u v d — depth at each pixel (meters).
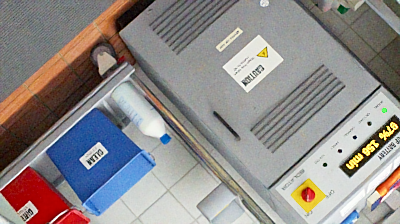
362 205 3.494
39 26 3.099
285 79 3.267
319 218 3.133
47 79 3.437
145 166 3.625
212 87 3.294
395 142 3.162
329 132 3.218
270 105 3.252
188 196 3.719
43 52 3.252
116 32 3.554
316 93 3.241
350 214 3.414
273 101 3.254
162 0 3.398
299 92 3.250
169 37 3.357
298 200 3.155
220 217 3.587
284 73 3.273
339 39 3.743
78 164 3.425
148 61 3.348
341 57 3.260
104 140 3.435
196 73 3.314
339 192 3.145
